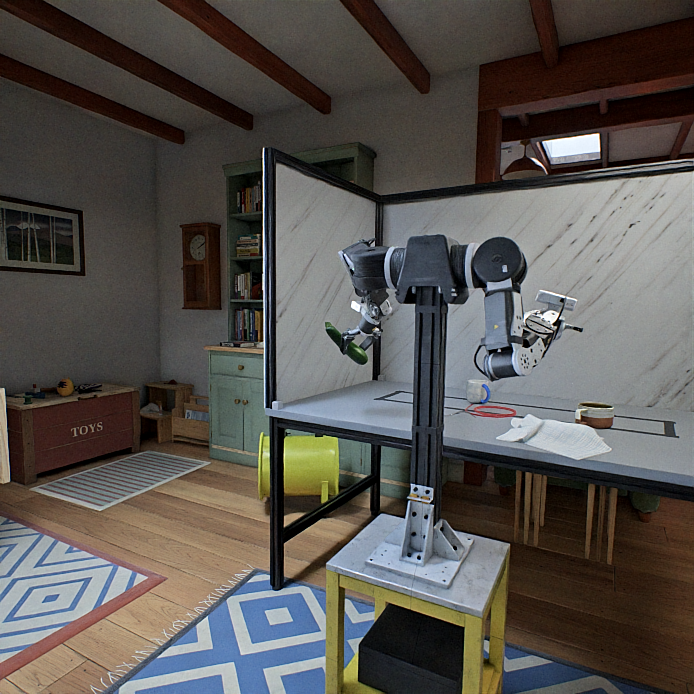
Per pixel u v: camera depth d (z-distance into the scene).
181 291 4.014
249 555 2.085
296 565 2.010
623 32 2.374
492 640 1.248
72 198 3.443
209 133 3.726
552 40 2.294
